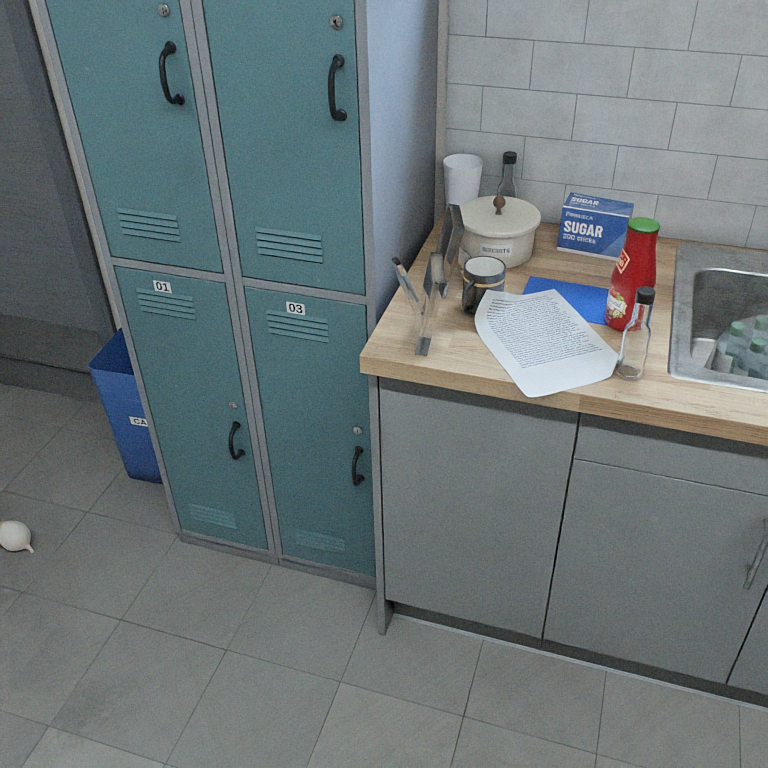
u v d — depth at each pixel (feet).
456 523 5.709
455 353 4.883
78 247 7.780
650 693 6.359
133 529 7.792
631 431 4.769
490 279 5.003
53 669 6.616
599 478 5.060
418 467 5.490
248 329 5.737
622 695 6.350
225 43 4.509
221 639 6.813
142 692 6.442
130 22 4.608
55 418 9.113
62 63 4.905
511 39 5.470
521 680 6.466
